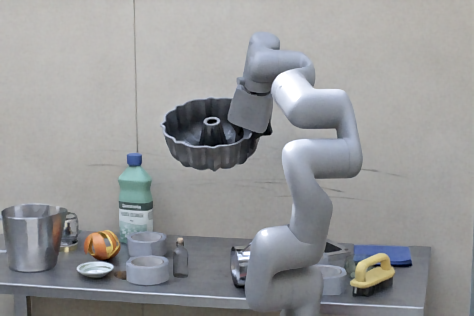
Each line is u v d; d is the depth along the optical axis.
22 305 3.518
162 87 3.364
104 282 3.021
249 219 3.400
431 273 3.333
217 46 3.309
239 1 3.269
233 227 3.415
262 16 3.266
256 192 3.379
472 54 3.180
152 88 3.371
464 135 3.231
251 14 3.271
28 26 3.401
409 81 3.228
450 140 3.242
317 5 3.231
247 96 2.860
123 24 3.346
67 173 3.476
